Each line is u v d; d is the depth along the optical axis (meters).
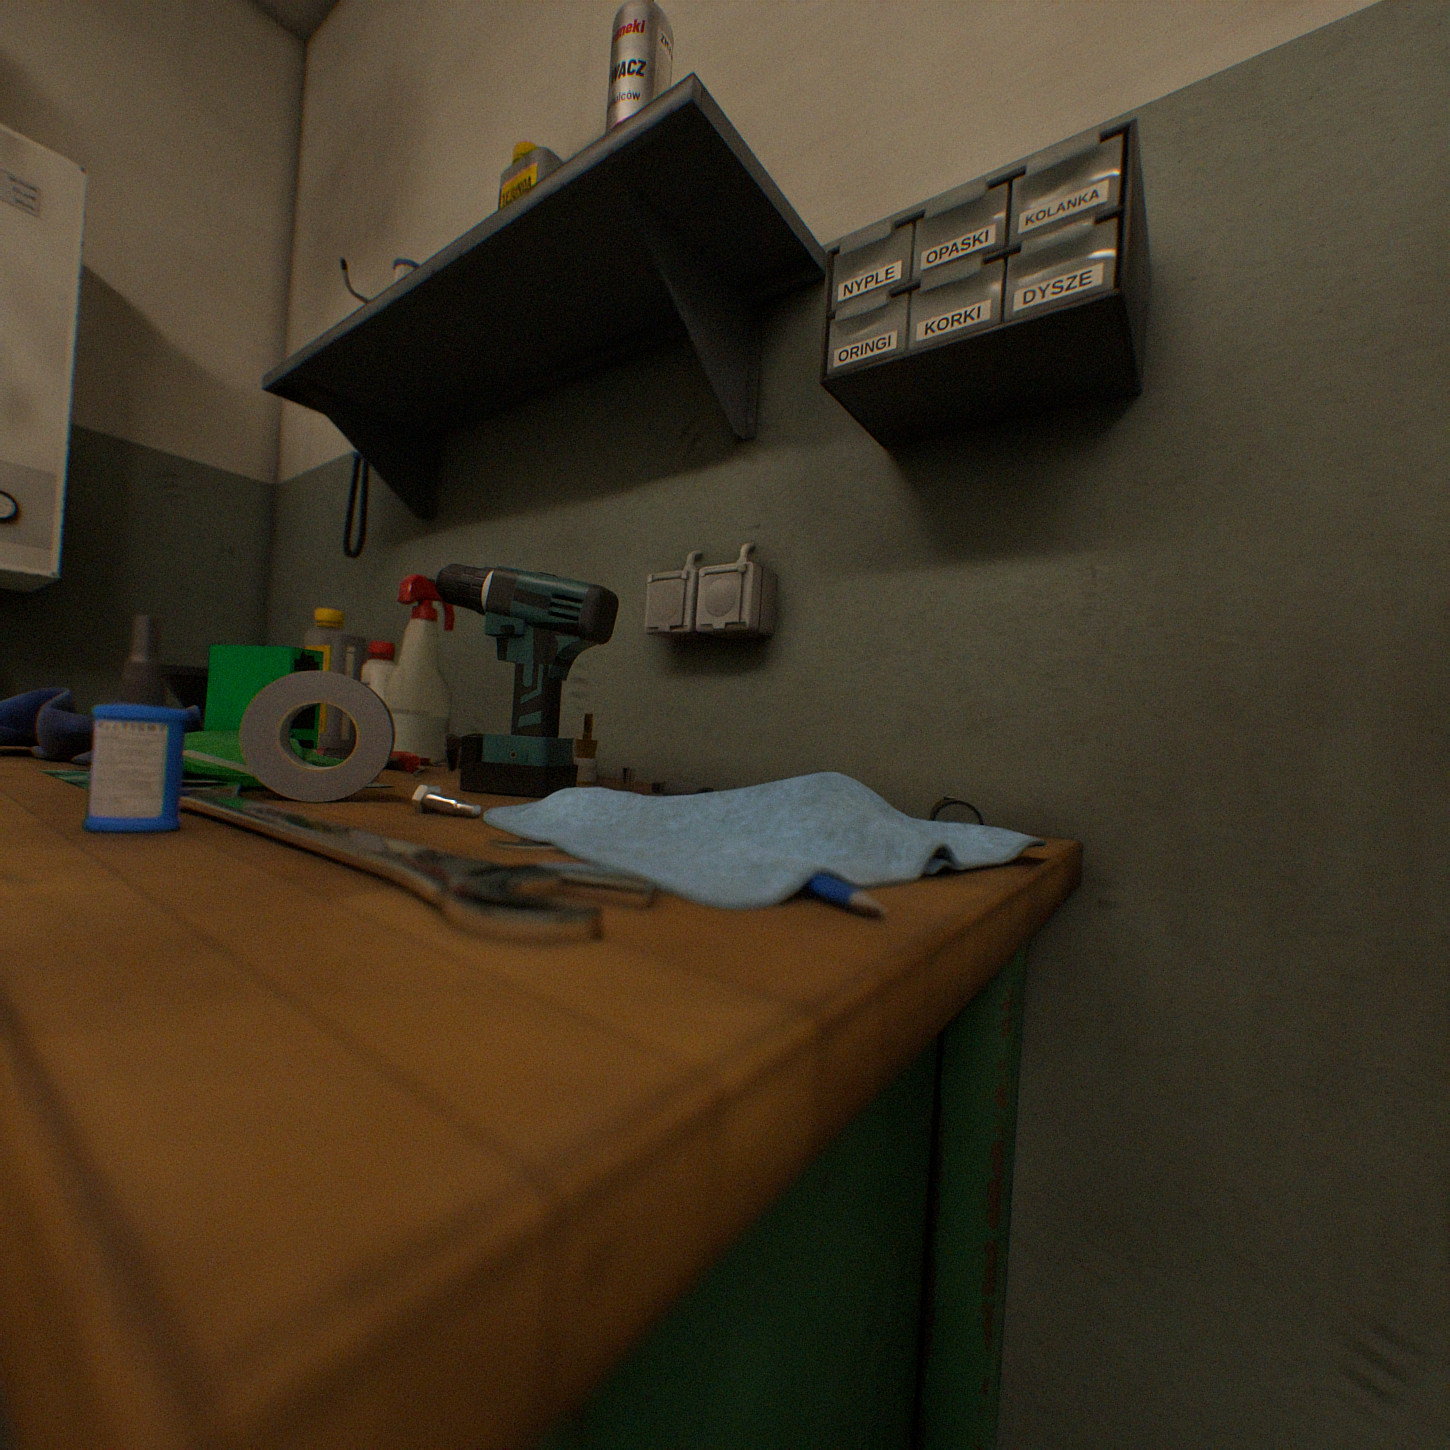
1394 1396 0.429
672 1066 0.135
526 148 0.855
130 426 1.417
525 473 1.031
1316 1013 0.460
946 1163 0.508
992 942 0.305
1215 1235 0.487
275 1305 0.076
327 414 1.046
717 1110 0.129
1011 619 0.592
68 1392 0.073
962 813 0.443
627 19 0.651
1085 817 0.550
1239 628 0.495
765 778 0.740
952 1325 0.500
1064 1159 0.548
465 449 1.136
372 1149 0.103
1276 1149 0.469
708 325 0.709
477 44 1.170
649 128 0.552
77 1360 0.072
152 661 0.333
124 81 1.383
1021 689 0.584
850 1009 0.179
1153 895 0.519
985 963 0.296
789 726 0.725
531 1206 0.095
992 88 0.622
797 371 0.739
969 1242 0.495
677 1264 0.121
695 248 0.685
